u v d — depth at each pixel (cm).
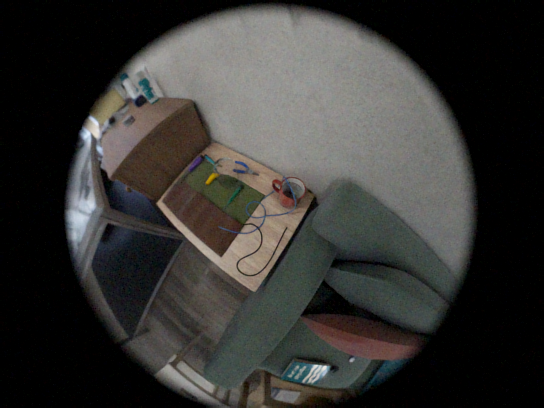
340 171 32.5
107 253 59.6
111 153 25.5
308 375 29.2
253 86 23.1
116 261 59.0
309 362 33.1
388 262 23.9
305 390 41.1
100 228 20.6
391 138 16.3
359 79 11.8
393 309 14.7
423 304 12.2
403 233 23.3
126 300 49.9
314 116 23.3
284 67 16.2
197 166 50.6
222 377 19.8
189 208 42.9
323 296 47.7
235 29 10.4
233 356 23.7
